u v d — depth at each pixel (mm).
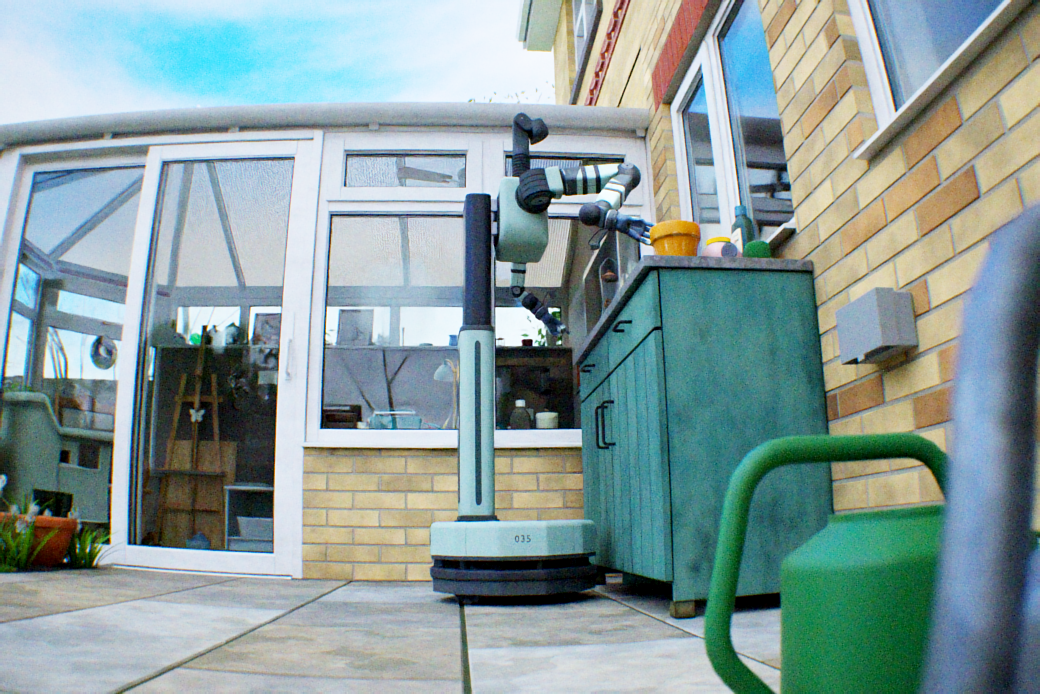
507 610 2035
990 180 1205
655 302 1909
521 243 2543
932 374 1411
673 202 3378
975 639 125
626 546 2171
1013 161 1134
